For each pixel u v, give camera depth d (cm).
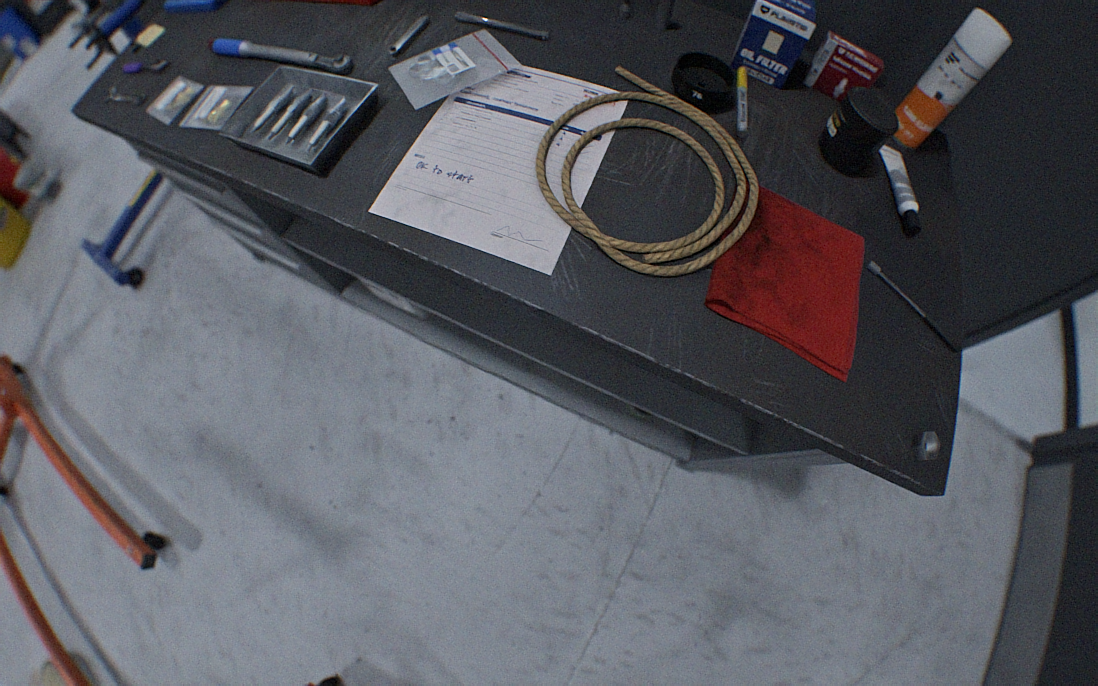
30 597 82.5
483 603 109.1
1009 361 129.3
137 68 56.5
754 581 109.5
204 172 50.7
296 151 46.7
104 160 168.9
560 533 115.6
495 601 109.3
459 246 42.4
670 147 46.6
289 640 102.7
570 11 55.5
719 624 105.8
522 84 49.8
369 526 115.5
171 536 110.7
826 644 100.9
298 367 130.6
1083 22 20.9
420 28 53.4
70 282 143.2
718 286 39.2
